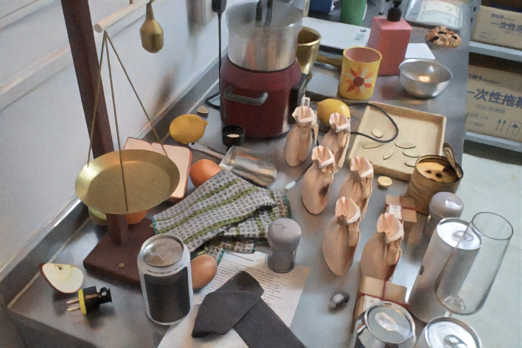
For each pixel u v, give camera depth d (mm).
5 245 671
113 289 711
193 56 1085
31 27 613
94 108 540
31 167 680
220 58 1119
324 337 662
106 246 751
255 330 662
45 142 695
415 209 826
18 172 659
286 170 942
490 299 1771
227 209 789
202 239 740
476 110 2330
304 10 1505
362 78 1113
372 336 529
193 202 809
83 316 675
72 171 772
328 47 1371
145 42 551
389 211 817
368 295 660
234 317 655
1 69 585
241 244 778
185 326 667
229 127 965
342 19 1517
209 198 807
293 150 938
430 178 830
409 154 983
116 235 741
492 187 2269
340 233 732
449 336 494
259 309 688
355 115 1106
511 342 1632
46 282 682
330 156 838
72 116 737
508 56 2105
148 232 777
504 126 2329
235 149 944
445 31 1438
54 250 752
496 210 2146
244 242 782
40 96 661
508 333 1660
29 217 703
